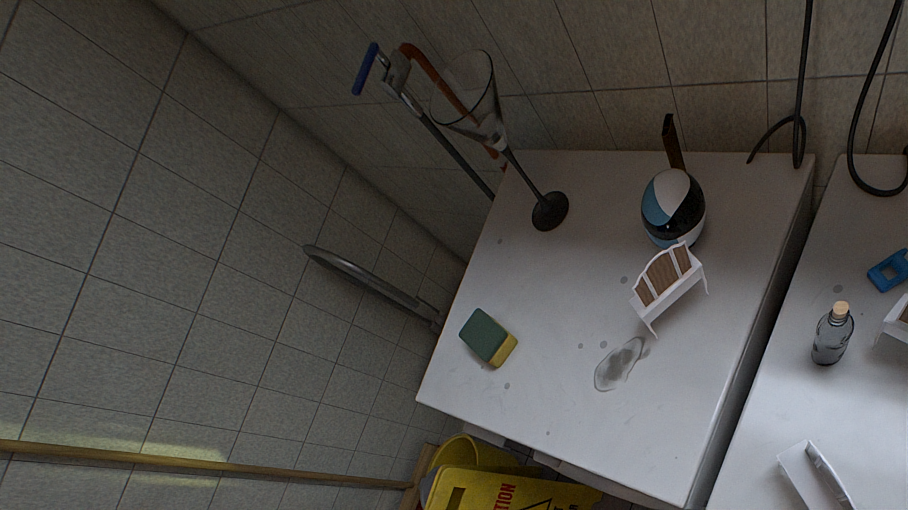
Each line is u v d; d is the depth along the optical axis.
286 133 0.927
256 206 0.923
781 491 0.434
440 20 0.542
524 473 1.425
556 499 1.272
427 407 1.504
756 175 0.505
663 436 0.494
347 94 0.767
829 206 0.465
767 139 0.535
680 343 0.506
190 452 0.962
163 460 0.882
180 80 0.773
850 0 0.369
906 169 0.440
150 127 0.761
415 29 0.571
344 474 1.310
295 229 0.997
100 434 0.830
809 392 0.440
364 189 1.098
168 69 0.757
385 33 0.597
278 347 1.045
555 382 0.567
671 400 0.498
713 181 0.526
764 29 0.416
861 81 0.429
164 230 0.816
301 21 0.634
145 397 0.868
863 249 0.443
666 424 0.496
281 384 1.078
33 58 0.642
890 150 0.489
